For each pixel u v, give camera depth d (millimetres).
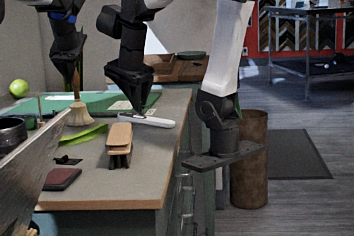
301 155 3382
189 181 1838
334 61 5374
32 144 584
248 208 2620
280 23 6906
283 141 3692
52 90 2545
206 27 2418
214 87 1050
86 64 2501
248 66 7089
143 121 1367
